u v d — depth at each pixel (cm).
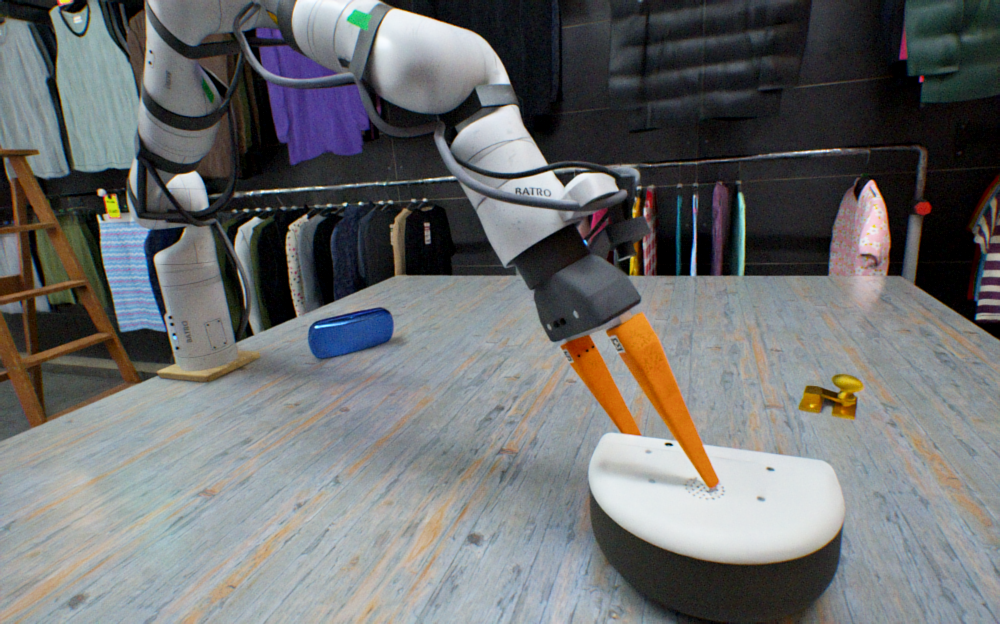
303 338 107.2
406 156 224.8
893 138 165.8
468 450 60.0
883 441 55.2
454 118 43.8
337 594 40.8
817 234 180.0
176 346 89.1
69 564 46.6
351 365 89.8
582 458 56.5
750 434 58.6
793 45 126.5
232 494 55.1
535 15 159.4
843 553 40.8
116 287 266.0
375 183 199.6
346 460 59.9
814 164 174.9
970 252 166.8
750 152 180.4
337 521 49.4
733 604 33.0
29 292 221.4
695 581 33.4
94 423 75.0
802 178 177.4
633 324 36.2
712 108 135.1
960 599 36.0
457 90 41.8
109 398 83.8
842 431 57.7
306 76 192.5
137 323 268.3
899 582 37.8
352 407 73.5
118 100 230.2
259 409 75.3
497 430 63.9
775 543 32.3
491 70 44.3
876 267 137.0
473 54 42.2
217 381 87.4
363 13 43.4
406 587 40.9
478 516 48.5
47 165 255.1
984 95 116.2
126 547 48.2
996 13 111.2
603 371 47.1
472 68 42.1
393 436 64.5
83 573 45.3
